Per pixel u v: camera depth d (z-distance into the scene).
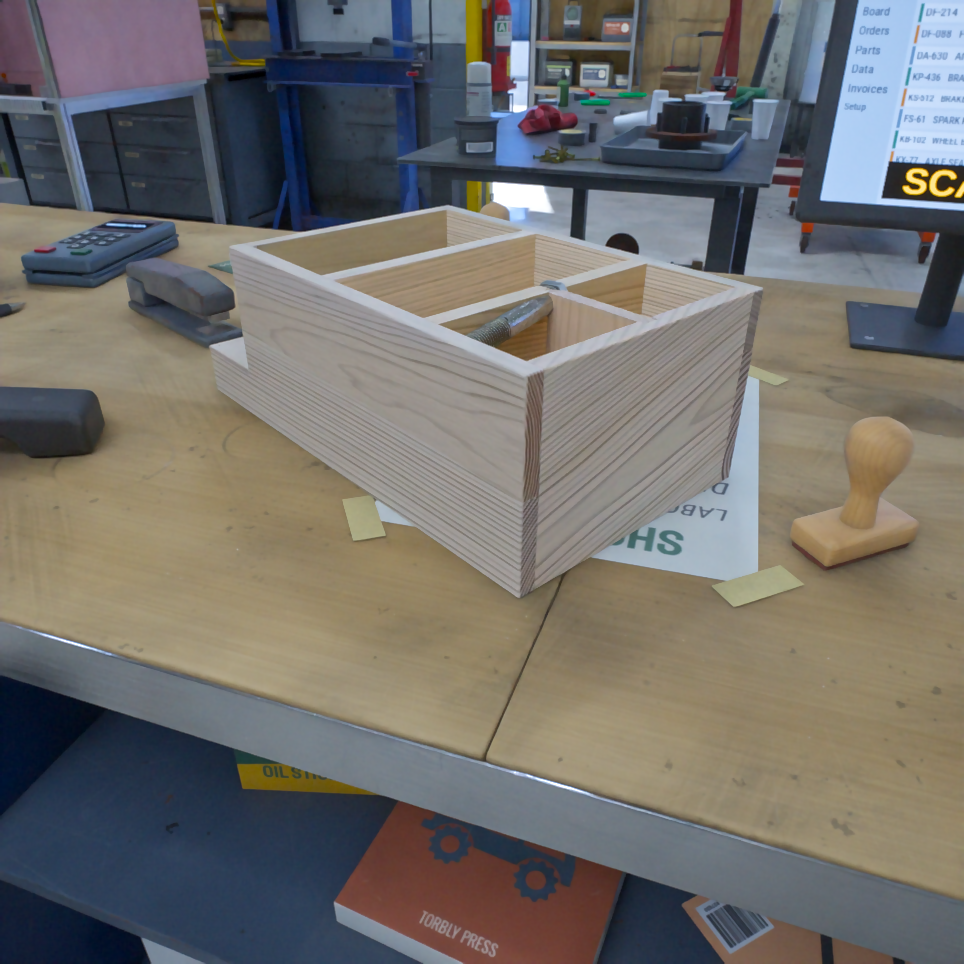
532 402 0.343
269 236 0.998
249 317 0.519
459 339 0.368
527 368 0.339
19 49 3.874
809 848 0.281
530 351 0.437
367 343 0.420
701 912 0.699
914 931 0.280
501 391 0.349
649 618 0.384
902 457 0.390
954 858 0.277
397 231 0.574
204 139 3.728
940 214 0.608
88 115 4.175
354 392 0.448
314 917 0.698
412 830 0.737
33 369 0.640
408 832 0.735
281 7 3.969
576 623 0.381
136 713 0.383
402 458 0.433
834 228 4.927
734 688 0.345
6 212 1.106
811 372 0.638
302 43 4.355
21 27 3.819
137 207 4.353
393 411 0.424
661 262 0.476
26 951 0.851
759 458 0.518
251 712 0.350
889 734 0.324
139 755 0.846
